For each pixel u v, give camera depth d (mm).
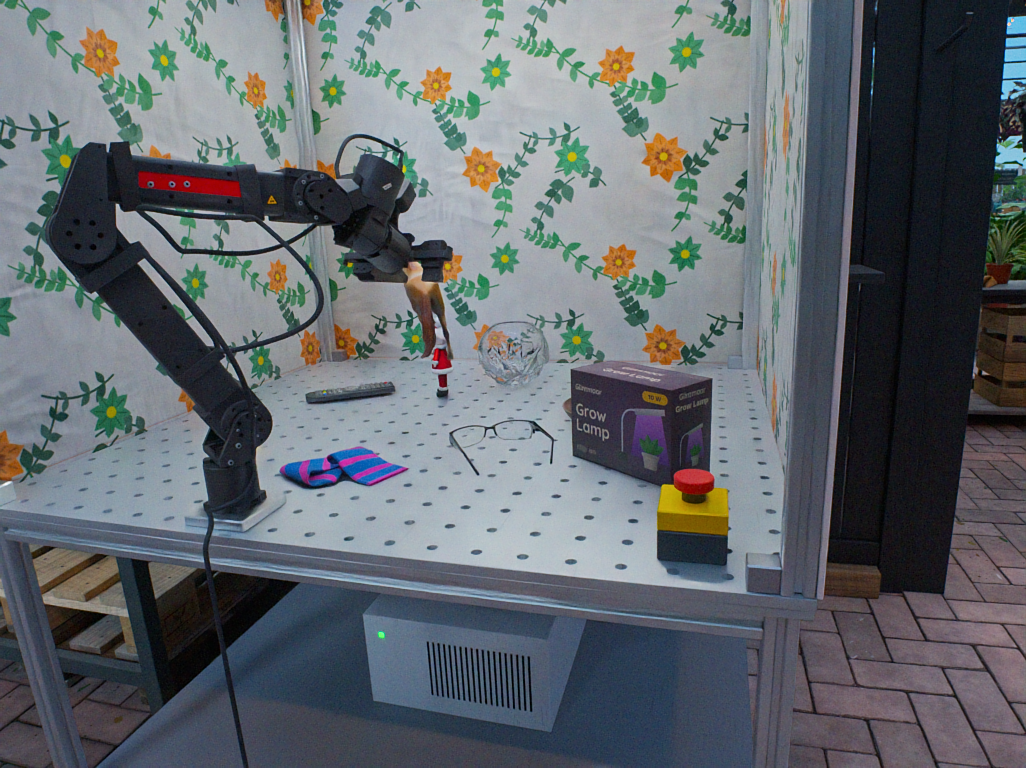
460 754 1080
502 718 1139
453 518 784
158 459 1034
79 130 1034
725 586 615
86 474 989
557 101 1435
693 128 1373
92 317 1070
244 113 1409
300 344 1633
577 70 1408
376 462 955
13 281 941
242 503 792
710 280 1437
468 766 1055
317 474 920
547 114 1448
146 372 1180
